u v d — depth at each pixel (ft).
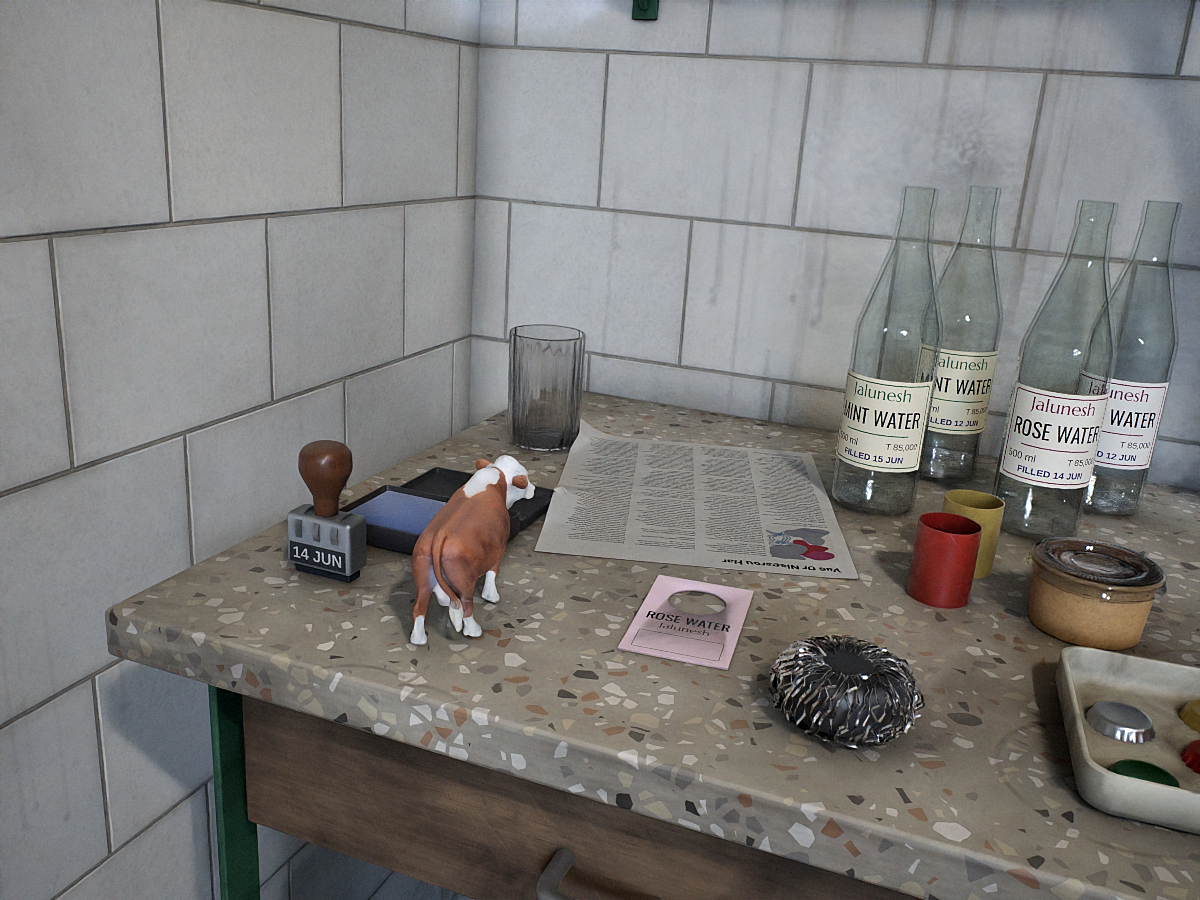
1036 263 3.062
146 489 2.439
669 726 1.679
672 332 3.529
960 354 2.821
